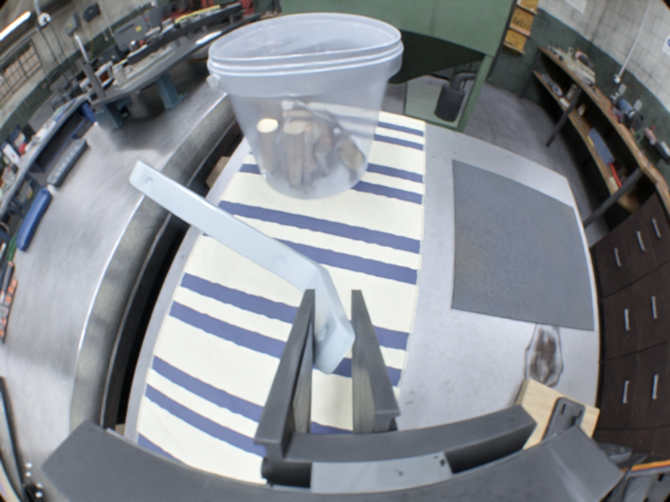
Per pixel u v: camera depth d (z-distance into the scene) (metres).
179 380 0.220
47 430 0.124
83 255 0.276
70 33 0.472
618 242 0.886
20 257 0.271
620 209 1.170
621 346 0.689
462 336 0.246
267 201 0.322
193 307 0.258
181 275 0.275
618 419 0.467
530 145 1.721
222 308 0.259
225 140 0.392
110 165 0.371
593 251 1.188
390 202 0.321
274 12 1.748
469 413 0.206
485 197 0.327
